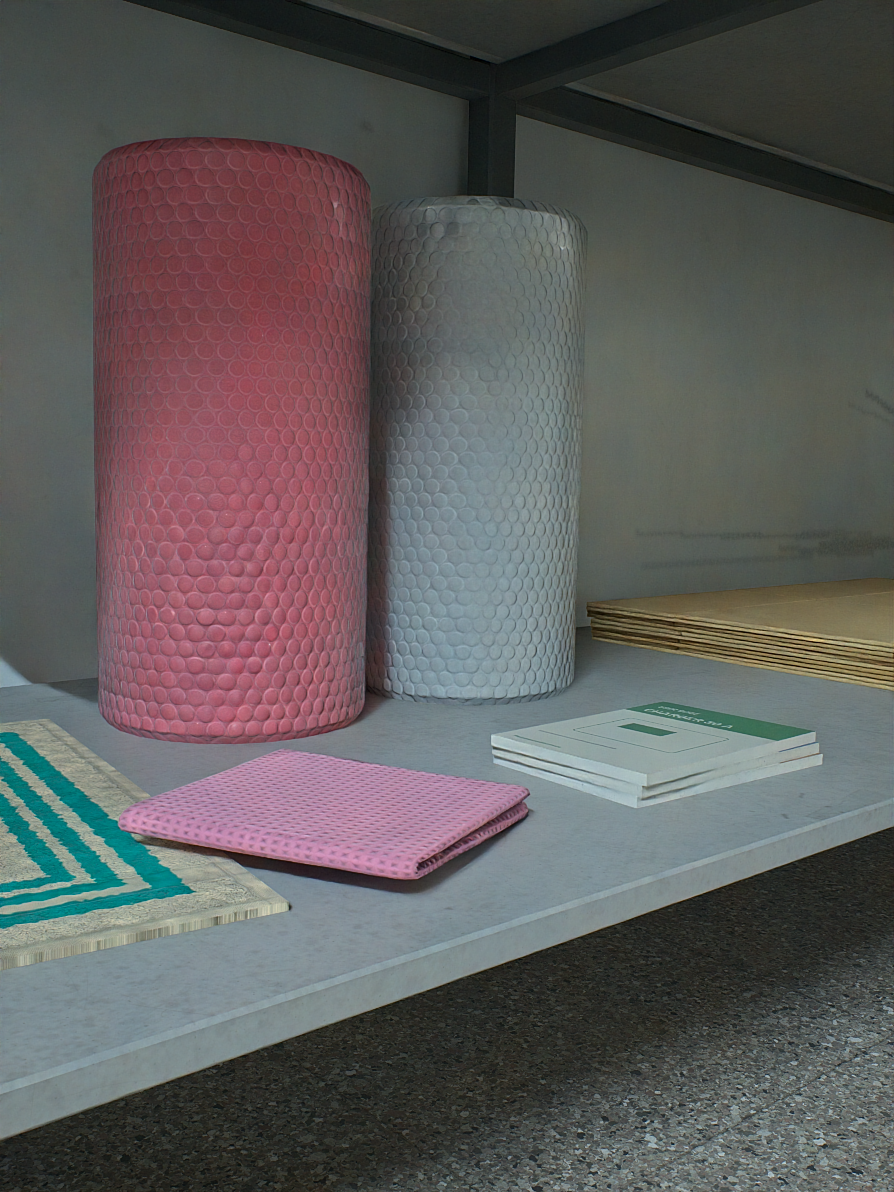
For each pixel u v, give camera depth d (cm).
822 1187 72.9
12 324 102.5
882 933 113.6
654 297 156.6
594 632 131.8
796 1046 90.8
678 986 101.0
